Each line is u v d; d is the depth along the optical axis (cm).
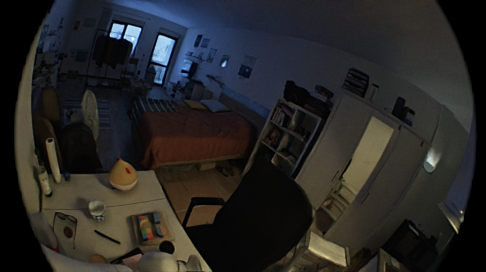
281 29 252.7
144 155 162.0
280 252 69.9
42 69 100.8
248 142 288.5
